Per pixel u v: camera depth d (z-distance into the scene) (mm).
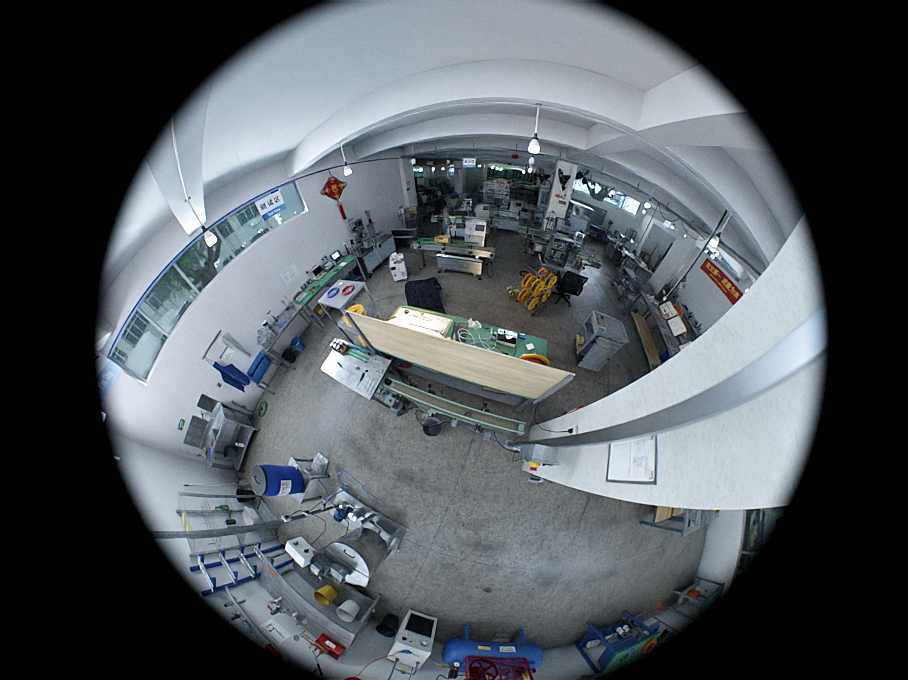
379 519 1216
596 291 3731
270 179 981
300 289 2696
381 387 2023
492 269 4088
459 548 1084
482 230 3162
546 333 2899
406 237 4638
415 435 1974
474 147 2853
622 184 2947
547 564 802
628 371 2345
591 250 5516
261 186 909
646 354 2320
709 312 1591
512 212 5132
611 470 498
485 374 1359
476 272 3690
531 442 1181
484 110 1206
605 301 3504
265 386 2131
